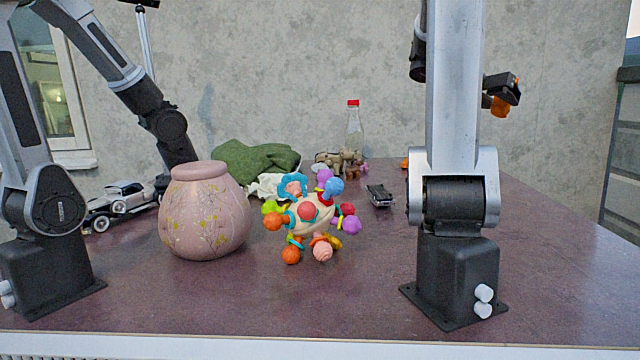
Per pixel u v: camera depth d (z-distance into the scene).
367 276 0.456
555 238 0.535
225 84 1.358
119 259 0.547
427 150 0.356
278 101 1.357
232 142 1.054
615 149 1.270
